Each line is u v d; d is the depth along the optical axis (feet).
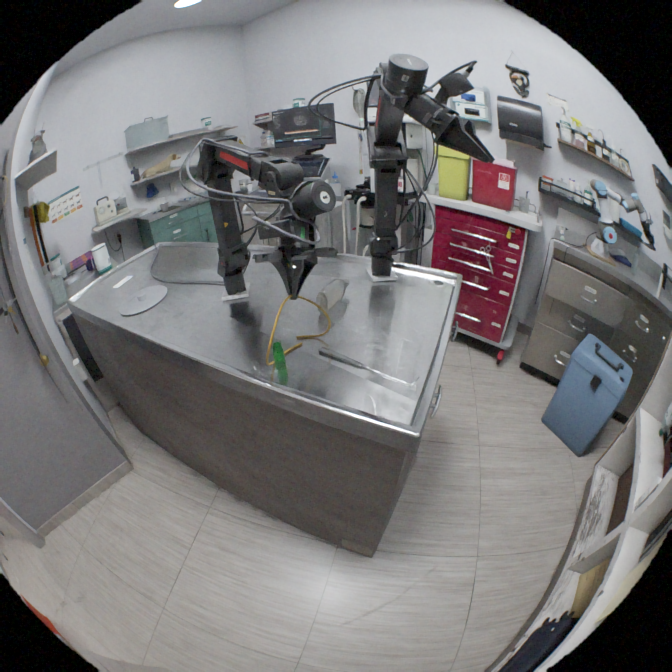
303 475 2.460
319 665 2.071
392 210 2.376
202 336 2.414
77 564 2.694
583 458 3.835
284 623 2.634
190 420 3.015
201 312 2.718
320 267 3.282
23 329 2.391
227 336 2.387
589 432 3.583
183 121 7.363
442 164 4.816
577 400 3.786
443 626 2.348
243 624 2.580
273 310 2.641
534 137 3.655
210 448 3.257
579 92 2.057
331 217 7.116
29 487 2.671
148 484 4.285
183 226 8.090
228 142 1.911
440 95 1.054
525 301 6.423
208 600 2.826
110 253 7.745
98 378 5.020
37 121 2.736
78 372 4.353
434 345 2.147
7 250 1.814
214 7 3.357
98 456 3.865
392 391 1.830
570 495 3.379
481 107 4.313
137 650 1.664
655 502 0.837
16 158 1.523
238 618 2.650
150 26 2.844
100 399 5.339
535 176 4.639
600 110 1.894
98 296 3.396
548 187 4.336
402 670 1.854
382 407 1.744
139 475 4.410
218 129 7.729
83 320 3.319
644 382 3.255
